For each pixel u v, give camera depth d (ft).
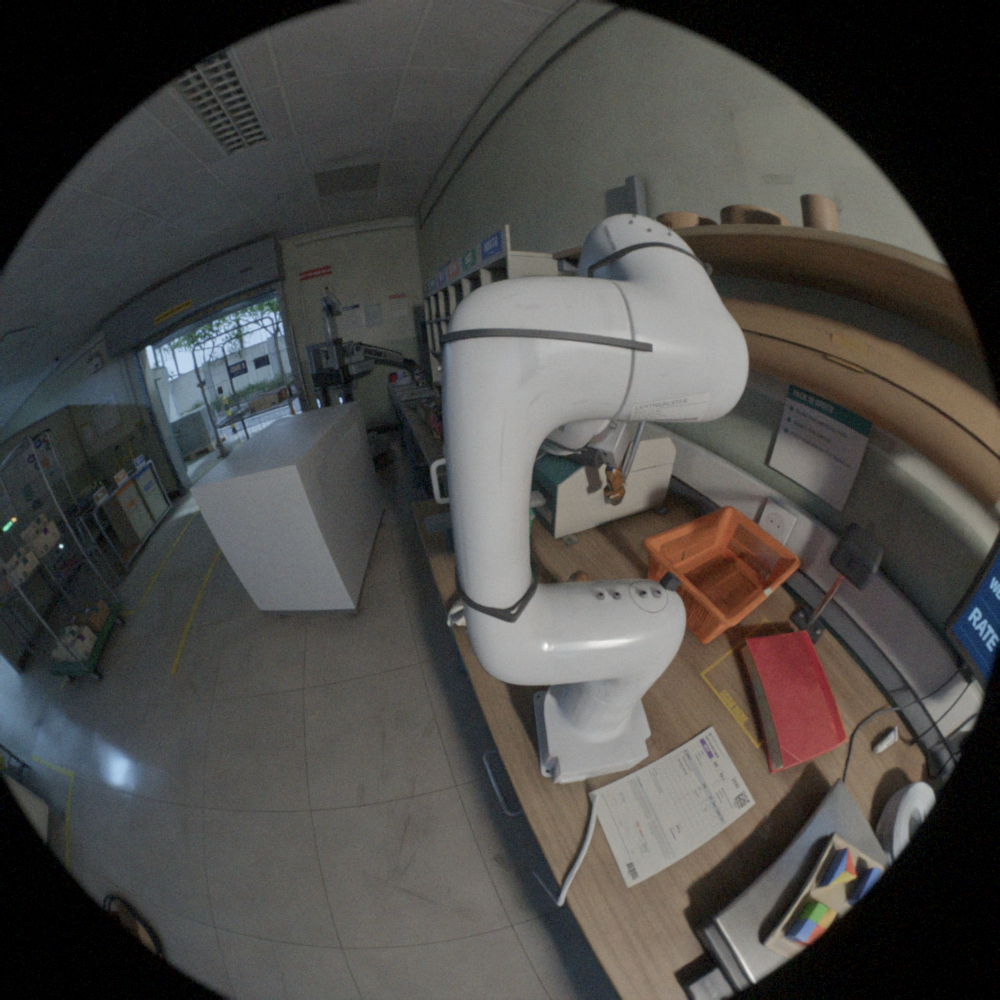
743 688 1.164
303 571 4.466
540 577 2.046
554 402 0.450
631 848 0.713
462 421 0.458
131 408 8.277
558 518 2.246
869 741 0.521
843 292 0.615
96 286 2.913
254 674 4.302
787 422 1.463
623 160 1.531
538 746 1.177
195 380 28.503
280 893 1.521
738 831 0.599
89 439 7.555
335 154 3.520
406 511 8.140
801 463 1.433
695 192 1.203
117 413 7.950
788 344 0.899
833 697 0.801
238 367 6.463
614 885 0.596
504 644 0.627
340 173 4.464
